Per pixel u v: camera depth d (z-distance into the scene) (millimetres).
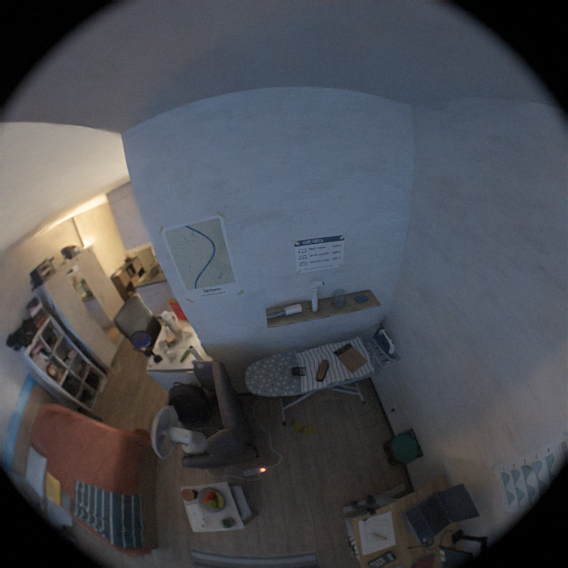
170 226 861
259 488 1104
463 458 442
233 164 744
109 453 789
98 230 2750
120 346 2723
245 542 570
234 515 624
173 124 567
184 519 695
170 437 923
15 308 734
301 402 1876
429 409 894
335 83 492
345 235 1026
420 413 987
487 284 512
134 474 805
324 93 567
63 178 500
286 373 1309
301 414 1757
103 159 679
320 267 1131
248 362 1609
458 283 699
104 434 940
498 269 441
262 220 926
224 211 870
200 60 238
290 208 907
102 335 2230
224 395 1016
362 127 677
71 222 1943
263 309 1266
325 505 898
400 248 1122
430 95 373
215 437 819
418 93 400
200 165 718
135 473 823
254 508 917
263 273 1106
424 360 1009
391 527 332
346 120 656
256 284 1144
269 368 1359
